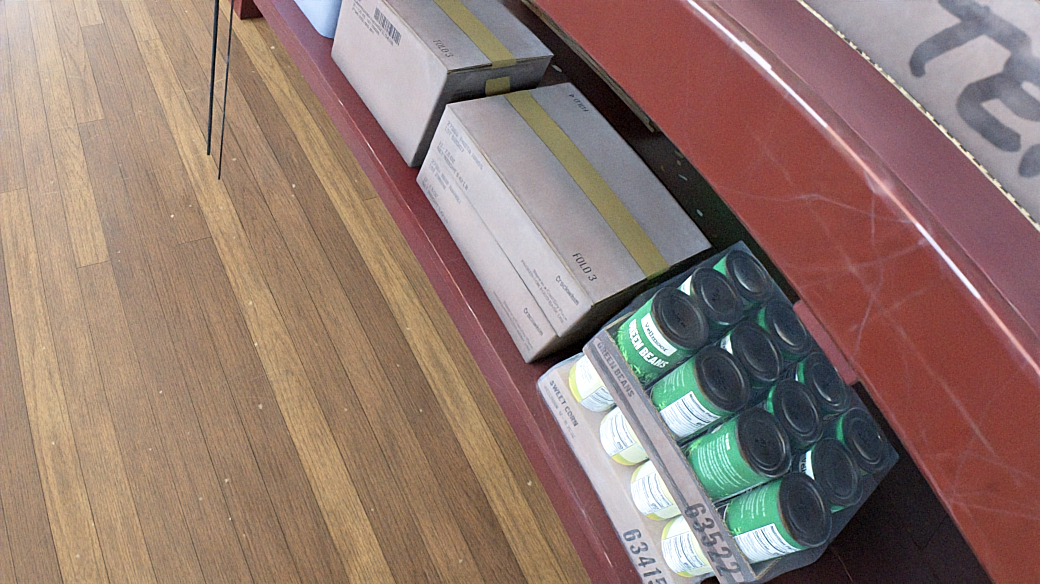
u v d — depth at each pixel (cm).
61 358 87.9
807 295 13.4
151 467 78.5
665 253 65.2
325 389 87.3
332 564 71.2
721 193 16.0
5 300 93.4
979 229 10.0
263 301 96.3
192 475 78.2
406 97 90.4
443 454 81.2
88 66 131.2
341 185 113.0
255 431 82.7
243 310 95.1
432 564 71.2
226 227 105.3
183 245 102.3
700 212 92.9
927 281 9.9
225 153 116.4
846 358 12.3
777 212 14.1
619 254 64.7
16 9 144.9
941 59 12.3
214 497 76.4
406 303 97.4
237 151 116.9
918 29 12.9
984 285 8.8
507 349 74.9
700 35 15.5
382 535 73.7
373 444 82.0
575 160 74.2
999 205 10.8
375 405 85.9
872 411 67.6
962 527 8.9
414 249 95.7
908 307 10.5
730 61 14.7
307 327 93.8
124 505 74.9
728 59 14.8
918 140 12.3
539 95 82.7
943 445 9.5
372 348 91.9
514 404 76.4
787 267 14.0
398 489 77.9
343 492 77.5
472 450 81.6
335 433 82.9
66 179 110.1
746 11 15.5
